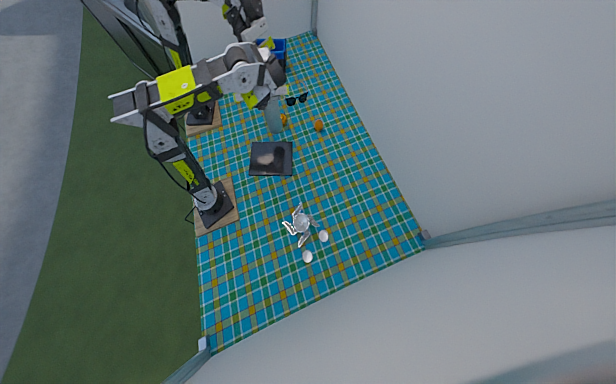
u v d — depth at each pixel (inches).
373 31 28.16
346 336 10.69
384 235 28.74
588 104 13.70
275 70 16.63
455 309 8.83
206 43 41.71
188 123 36.45
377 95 30.58
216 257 28.41
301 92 40.26
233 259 28.21
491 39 16.54
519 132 16.32
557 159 15.15
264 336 20.26
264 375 10.92
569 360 3.62
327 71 42.28
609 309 6.69
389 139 30.45
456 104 19.77
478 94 17.98
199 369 20.98
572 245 11.99
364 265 27.28
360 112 36.58
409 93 24.63
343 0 33.45
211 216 29.45
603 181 14.04
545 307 7.31
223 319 25.47
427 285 13.10
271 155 34.24
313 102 39.11
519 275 10.09
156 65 71.53
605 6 12.79
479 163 19.25
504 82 16.38
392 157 30.88
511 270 10.90
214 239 29.40
